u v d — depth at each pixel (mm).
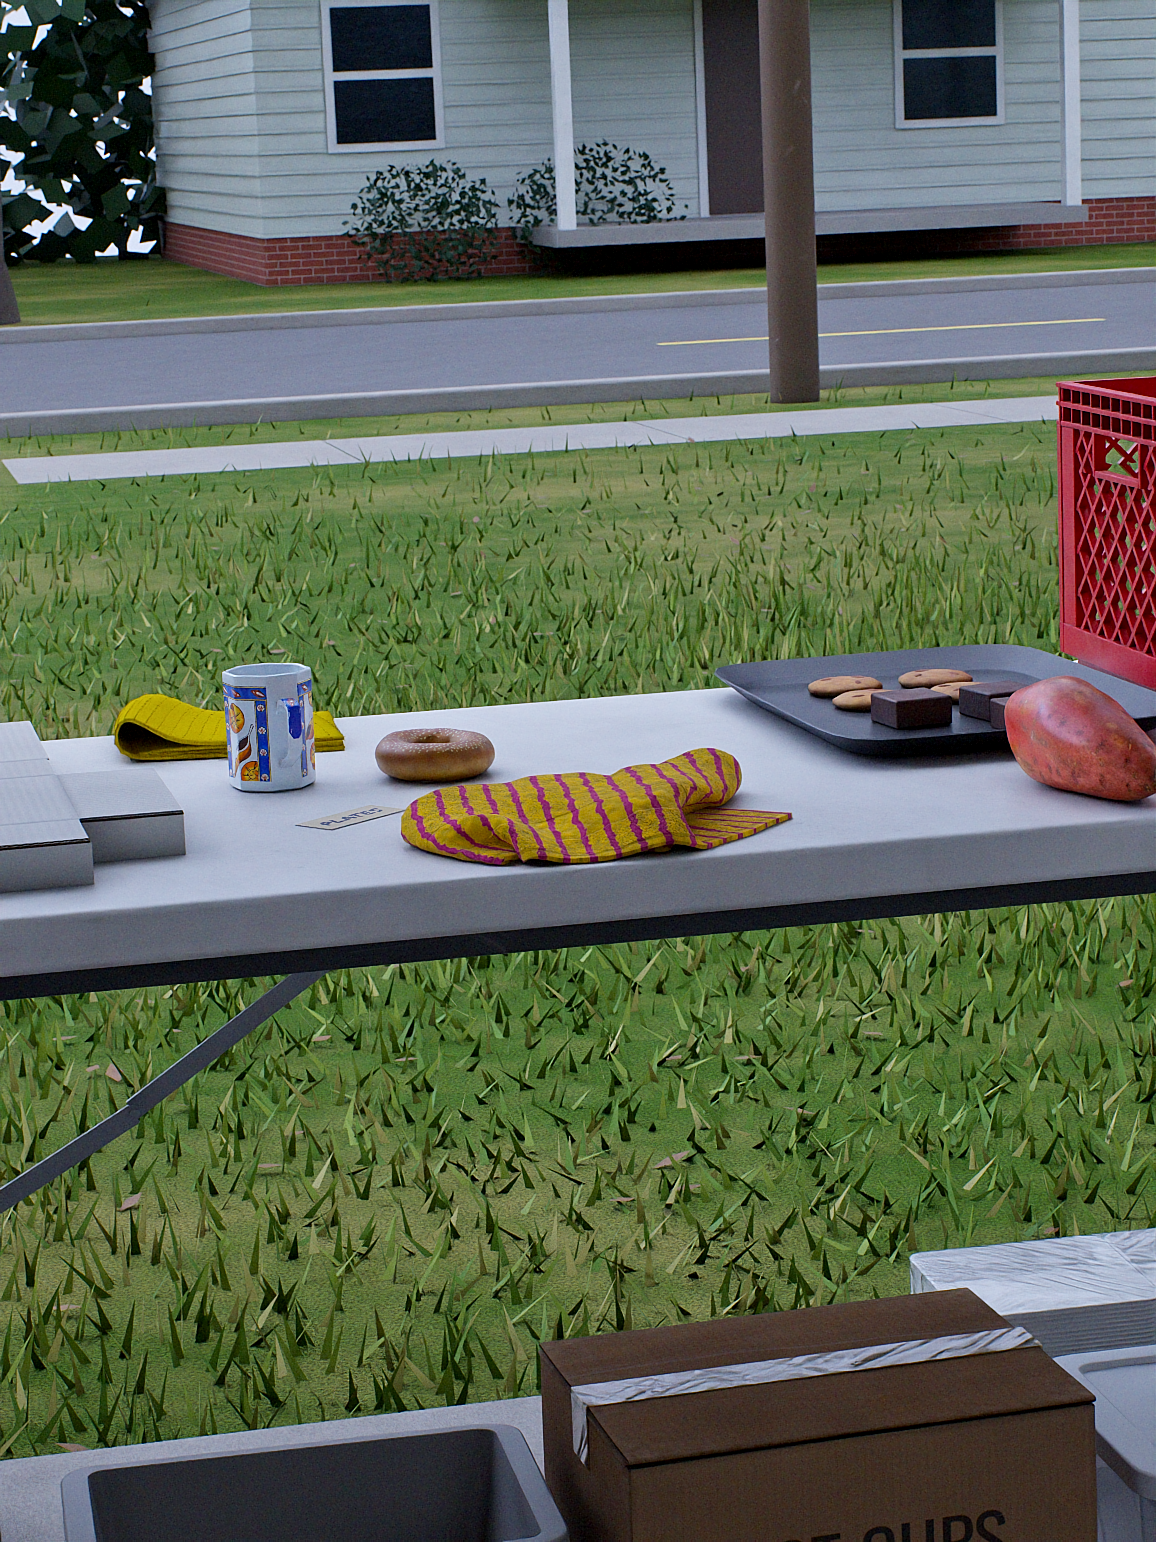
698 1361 2980
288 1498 2993
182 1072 2988
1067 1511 2878
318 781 3022
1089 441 3371
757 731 3177
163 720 3207
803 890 2677
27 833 2664
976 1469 2850
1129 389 3435
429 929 2615
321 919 2595
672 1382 2934
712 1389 2913
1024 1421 2854
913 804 2818
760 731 3176
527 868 2638
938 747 3000
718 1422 2840
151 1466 2971
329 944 2602
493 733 3223
